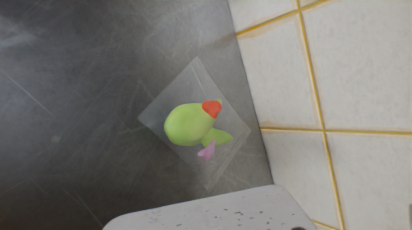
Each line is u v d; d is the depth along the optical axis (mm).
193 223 92
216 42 343
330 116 311
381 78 256
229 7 376
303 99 332
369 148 288
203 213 98
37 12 223
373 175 295
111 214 257
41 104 223
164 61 296
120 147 264
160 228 94
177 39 307
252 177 380
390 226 300
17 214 212
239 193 109
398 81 246
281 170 405
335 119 308
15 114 212
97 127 251
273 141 398
